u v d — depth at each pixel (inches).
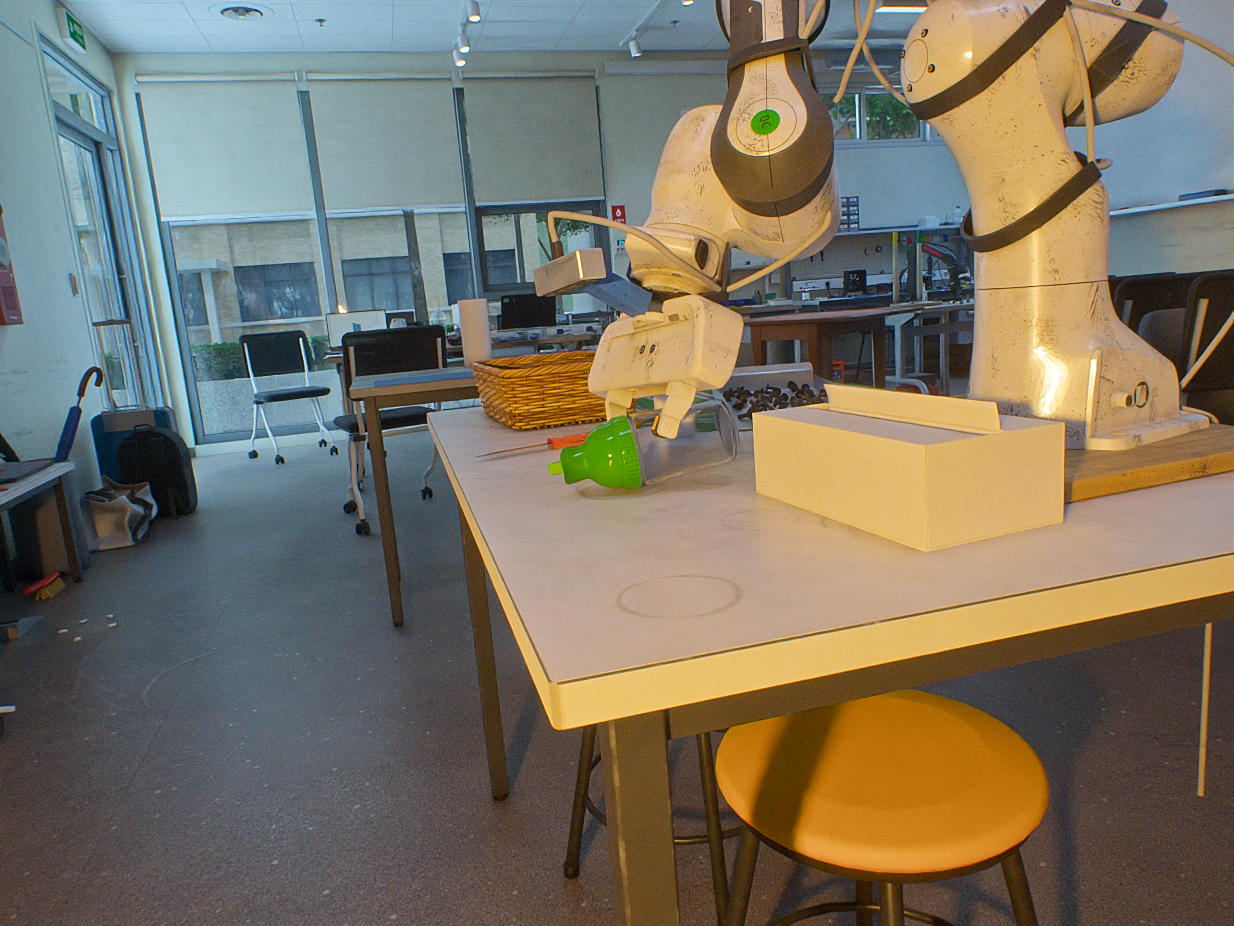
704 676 16.89
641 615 19.14
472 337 114.23
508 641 94.72
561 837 59.35
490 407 54.01
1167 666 76.98
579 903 52.72
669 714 18.58
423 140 254.17
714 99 276.32
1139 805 57.85
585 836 59.25
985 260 30.50
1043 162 28.22
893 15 252.07
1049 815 57.55
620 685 16.44
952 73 27.40
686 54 271.70
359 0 206.35
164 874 58.76
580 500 30.57
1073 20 27.13
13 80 161.84
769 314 268.65
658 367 30.18
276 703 83.85
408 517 155.97
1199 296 83.34
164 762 74.07
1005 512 22.68
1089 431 29.06
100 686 91.31
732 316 29.16
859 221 296.46
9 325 146.51
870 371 280.09
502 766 63.87
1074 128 120.66
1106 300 29.69
